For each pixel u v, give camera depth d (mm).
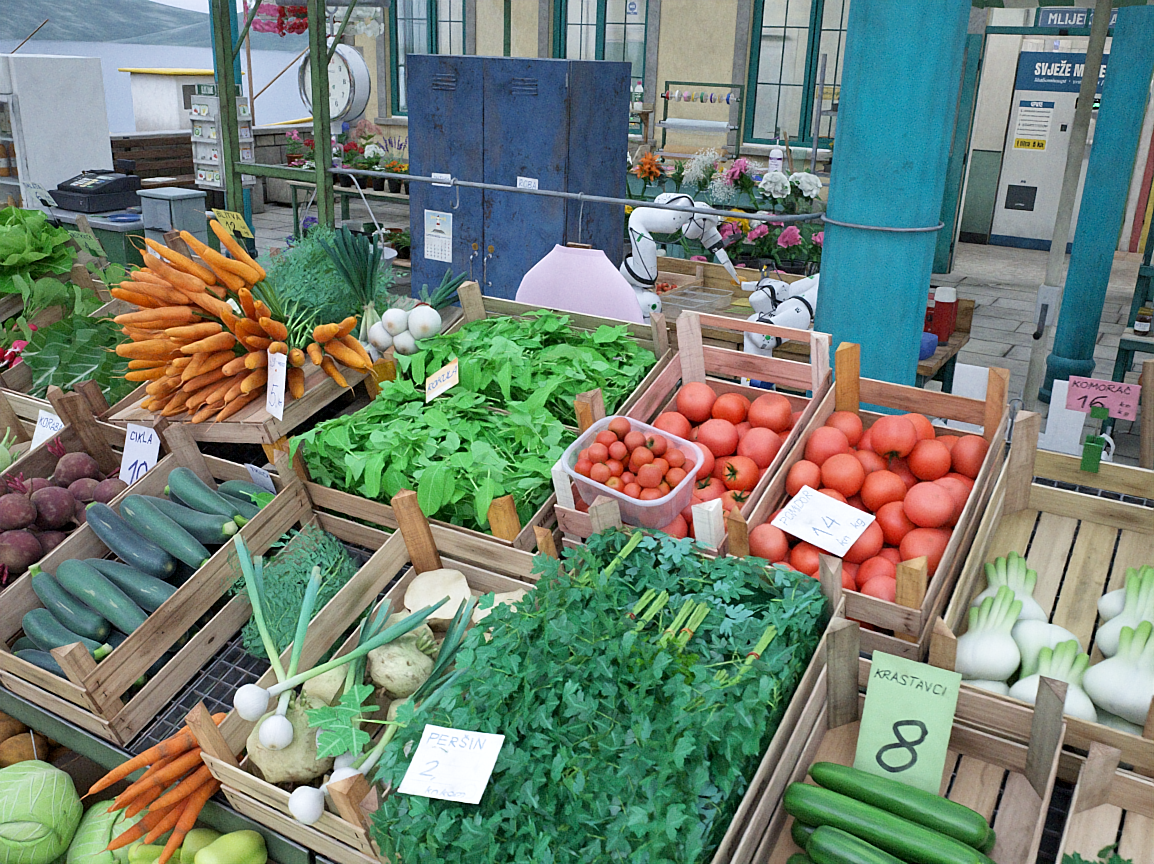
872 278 2050
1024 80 11015
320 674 1443
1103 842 1296
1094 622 1560
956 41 1918
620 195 4574
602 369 1905
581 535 1749
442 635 1732
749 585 1539
